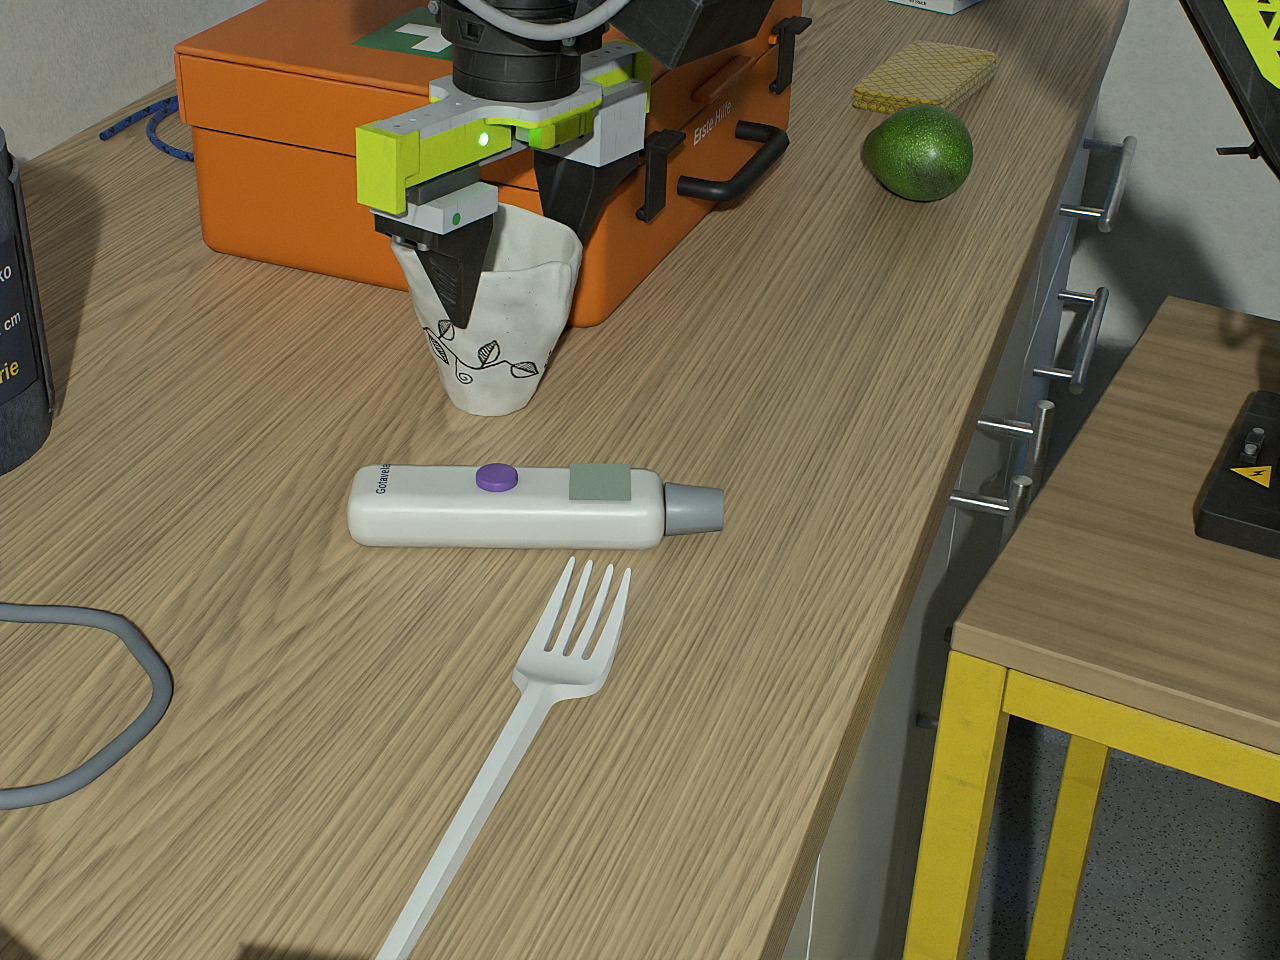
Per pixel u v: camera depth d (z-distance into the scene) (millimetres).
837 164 1150
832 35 1384
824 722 664
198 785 623
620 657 694
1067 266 1684
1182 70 1662
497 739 649
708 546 763
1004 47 1372
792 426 854
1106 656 775
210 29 965
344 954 558
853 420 861
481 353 821
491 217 765
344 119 923
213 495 785
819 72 1307
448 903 578
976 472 1145
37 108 1112
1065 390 1860
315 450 821
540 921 573
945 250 1038
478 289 794
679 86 965
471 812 601
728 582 740
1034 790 1988
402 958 553
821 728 661
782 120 1171
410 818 612
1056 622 795
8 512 768
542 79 753
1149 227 1745
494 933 568
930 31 1401
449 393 853
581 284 918
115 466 804
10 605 699
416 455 820
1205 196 1712
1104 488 896
